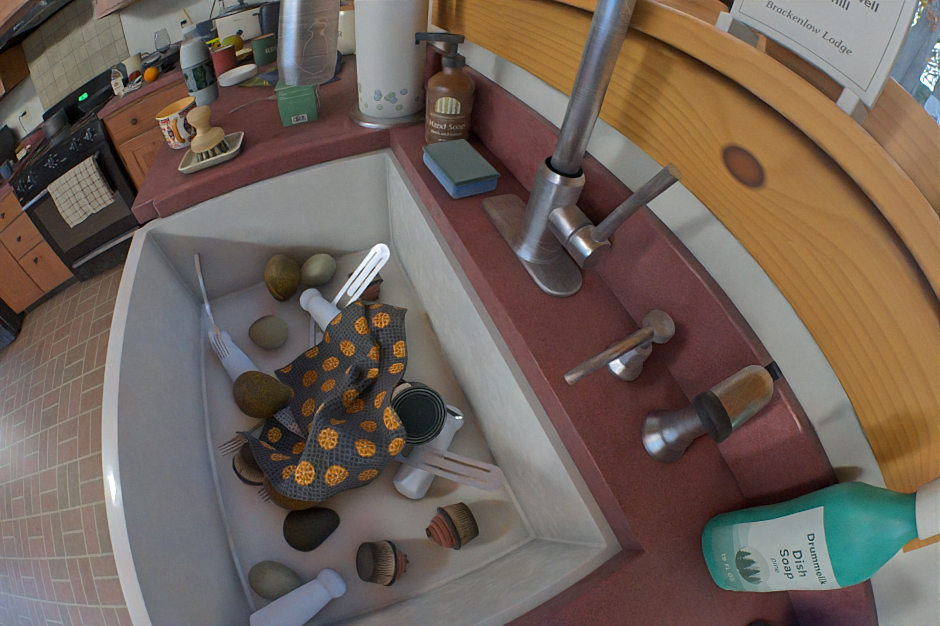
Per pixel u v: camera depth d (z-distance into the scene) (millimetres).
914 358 82
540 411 314
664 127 227
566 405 279
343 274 653
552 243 342
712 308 244
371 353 503
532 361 305
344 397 443
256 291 605
